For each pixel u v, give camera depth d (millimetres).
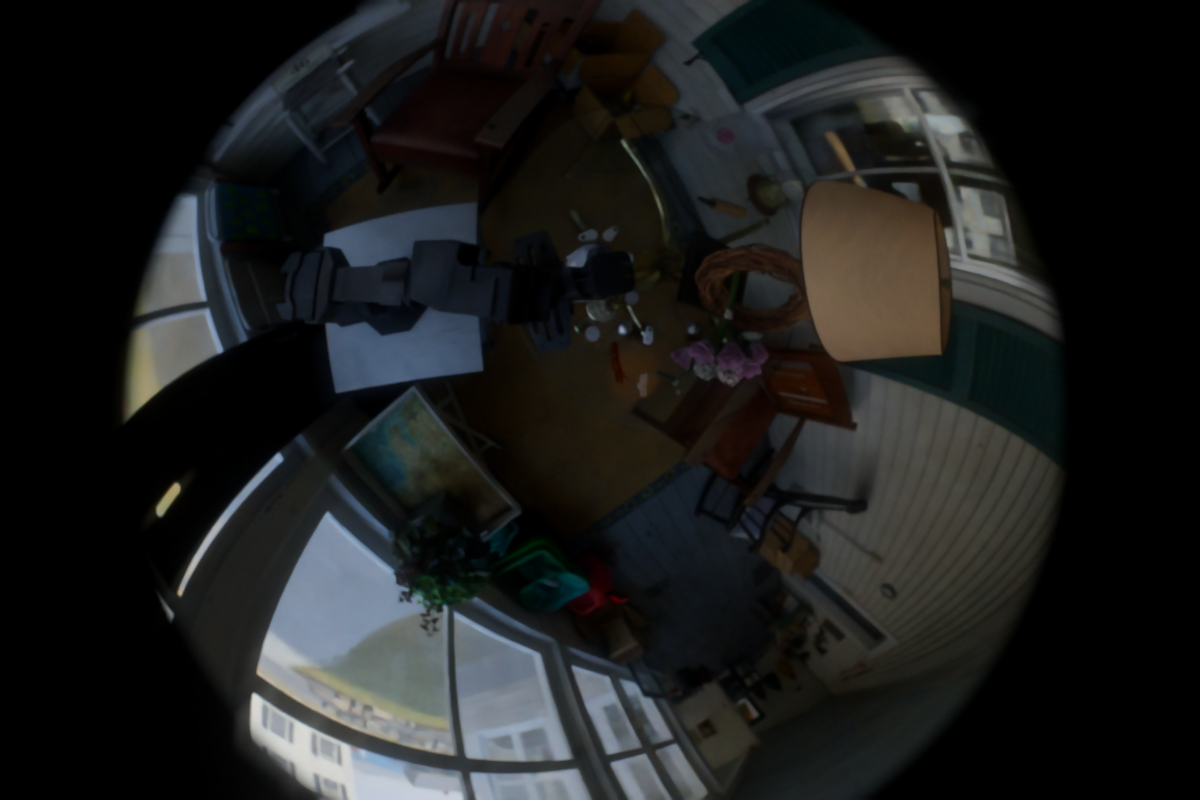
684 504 2171
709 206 738
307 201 716
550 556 1407
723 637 3852
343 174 756
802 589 3039
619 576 2224
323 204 774
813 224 305
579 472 1757
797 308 650
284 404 554
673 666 3667
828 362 874
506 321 242
